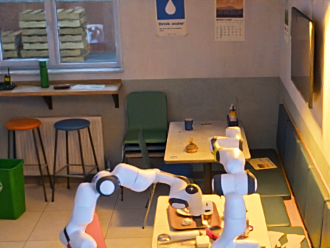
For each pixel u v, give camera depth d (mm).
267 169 6248
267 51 6981
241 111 7147
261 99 7123
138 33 6849
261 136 7239
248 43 6946
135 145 6738
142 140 6184
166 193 6942
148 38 6870
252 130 7214
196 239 4071
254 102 7128
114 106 7049
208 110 7122
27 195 6914
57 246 5780
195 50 6934
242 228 3341
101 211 6503
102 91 6643
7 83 6691
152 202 6713
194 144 5795
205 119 7148
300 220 5249
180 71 6986
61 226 6176
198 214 3698
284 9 6494
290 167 5779
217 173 7316
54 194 6936
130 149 6673
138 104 6993
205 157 5643
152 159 7239
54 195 6910
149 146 6704
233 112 6445
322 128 4586
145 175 3569
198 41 6909
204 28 6875
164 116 7018
